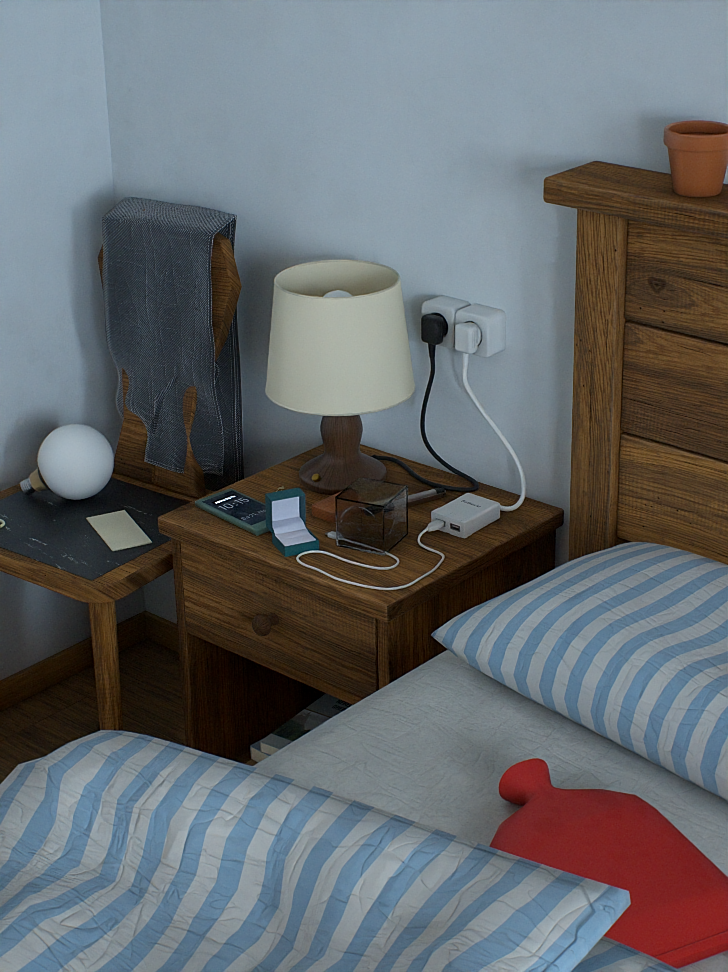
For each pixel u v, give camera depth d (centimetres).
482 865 148.4
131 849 161.1
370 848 150.3
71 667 345.4
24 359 319.7
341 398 270.4
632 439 257.1
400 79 273.7
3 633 332.1
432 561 260.1
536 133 260.3
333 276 284.0
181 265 297.9
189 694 286.9
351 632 256.6
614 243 246.5
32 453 326.5
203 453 306.2
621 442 258.5
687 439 250.8
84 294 326.2
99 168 321.5
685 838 194.1
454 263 278.0
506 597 228.5
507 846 192.5
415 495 277.7
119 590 280.8
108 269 306.2
